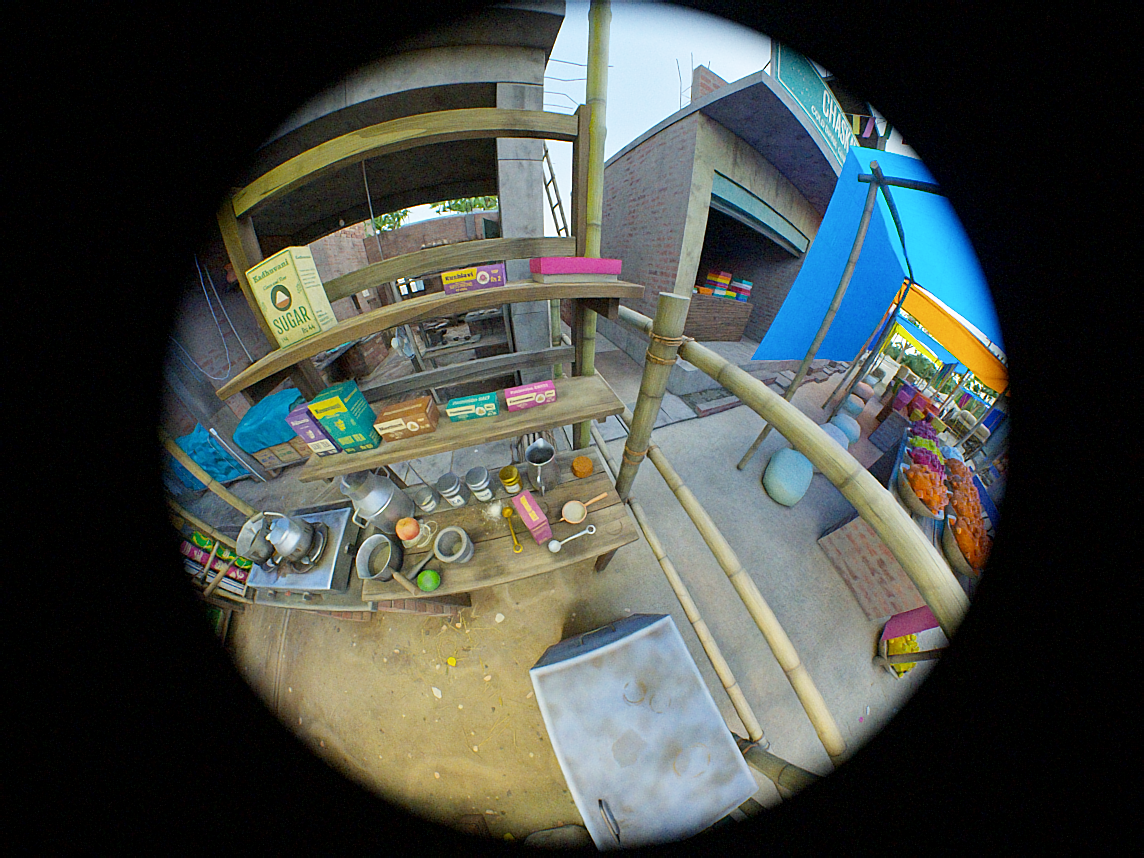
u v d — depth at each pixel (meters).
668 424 2.197
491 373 0.565
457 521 0.630
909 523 0.096
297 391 1.267
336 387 0.317
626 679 0.340
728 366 0.377
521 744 0.405
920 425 0.868
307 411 0.285
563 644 0.605
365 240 3.041
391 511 0.517
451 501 0.634
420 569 0.474
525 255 0.399
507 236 1.096
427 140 0.171
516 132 0.215
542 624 0.905
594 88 0.162
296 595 0.302
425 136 0.159
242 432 0.788
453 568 0.511
